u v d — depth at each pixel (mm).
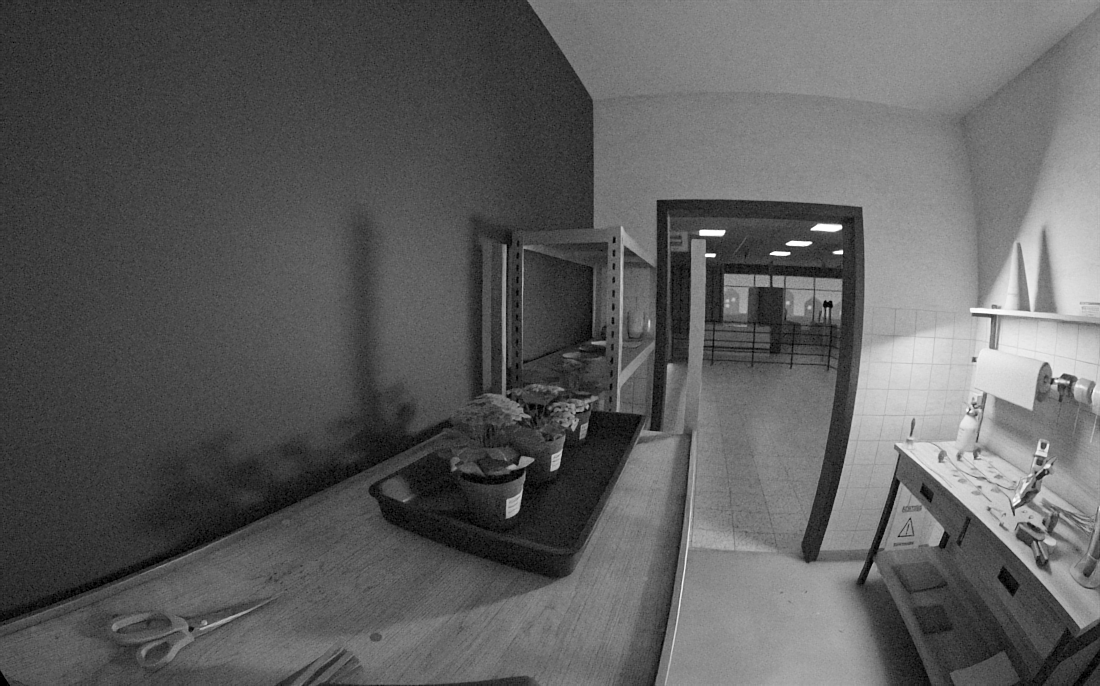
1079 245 516
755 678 1075
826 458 1885
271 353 485
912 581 1117
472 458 440
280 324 500
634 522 523
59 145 138
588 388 823
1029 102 619
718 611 1561
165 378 320
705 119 1862
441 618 319
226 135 366
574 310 1871
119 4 134
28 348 134
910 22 779
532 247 1309
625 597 363
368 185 651
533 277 1401
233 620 231
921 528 1439
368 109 616
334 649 216
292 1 389
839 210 1647
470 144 960
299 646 234
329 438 592
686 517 508
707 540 2233
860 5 829
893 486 1416
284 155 469
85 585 142
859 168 1575
